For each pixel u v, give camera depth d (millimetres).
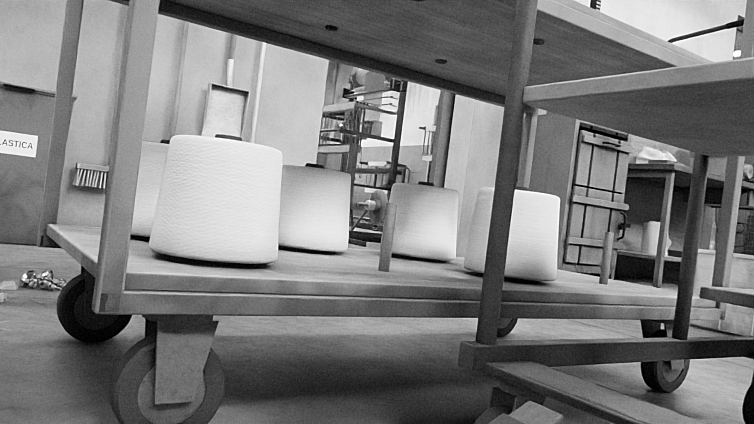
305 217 1154
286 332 1397
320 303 758
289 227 1156
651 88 595
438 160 4279
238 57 3205
